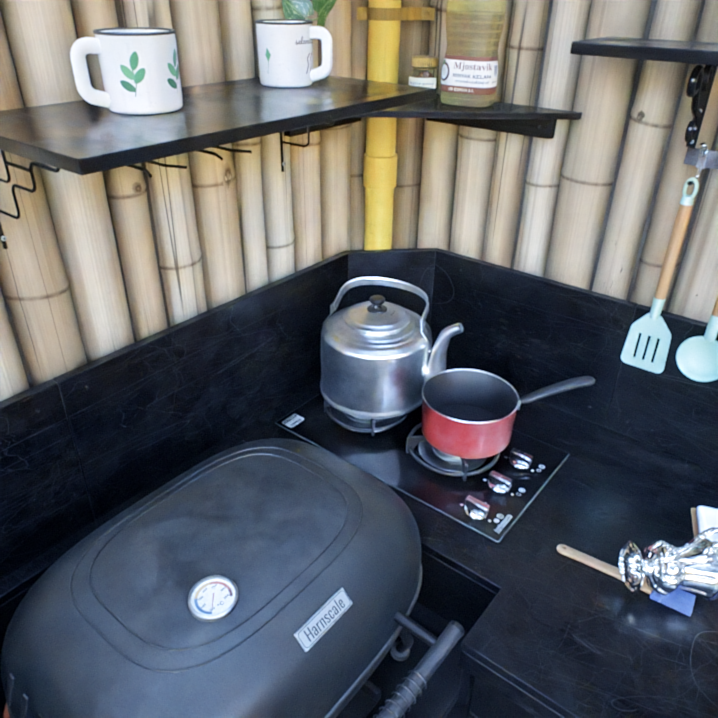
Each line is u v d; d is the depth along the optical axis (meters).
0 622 0.982
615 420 1.331
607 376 1.302
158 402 1.128
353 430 1.320
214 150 1.089
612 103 1.133
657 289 1.153
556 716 0.845
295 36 0.958
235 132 0.727
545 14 1.165
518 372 1.436
